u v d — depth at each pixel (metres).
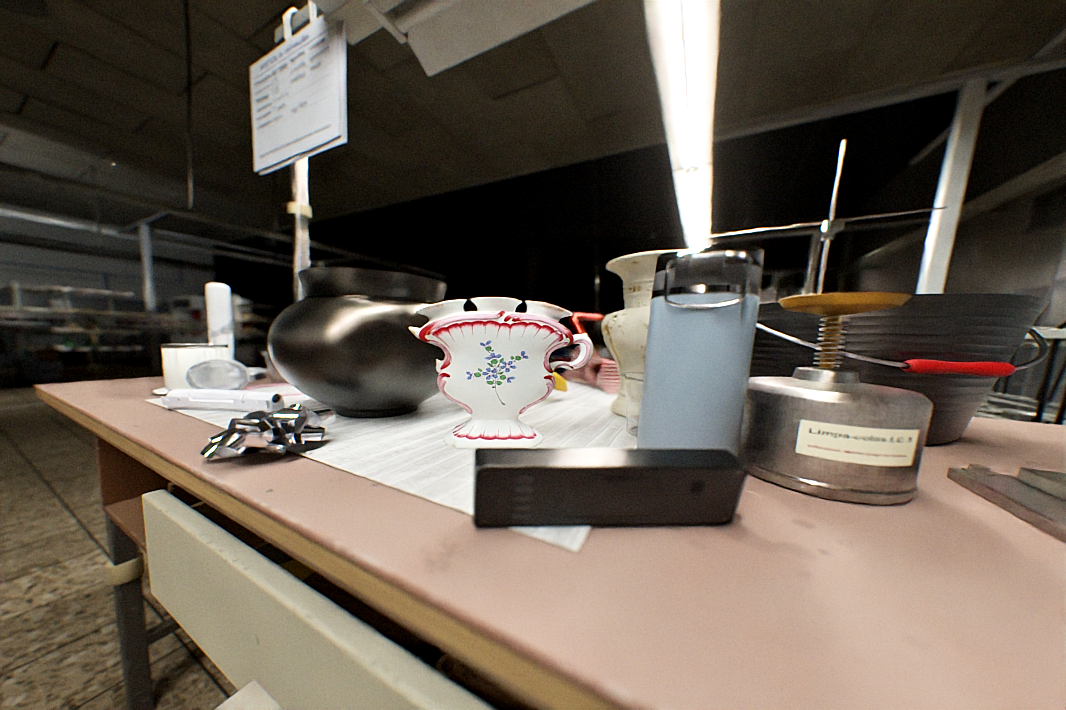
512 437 0.339
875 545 0.195
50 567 1.106
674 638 0.129
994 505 0.250
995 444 0.413
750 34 2.093
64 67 2.548
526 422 0.440
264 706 0.247
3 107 3.050
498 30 0.602
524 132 3.147
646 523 0.203
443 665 0.277
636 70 2.402
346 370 0.358
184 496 0.395
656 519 0.203
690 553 0.182
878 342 0.369
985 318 0.339
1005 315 0.339
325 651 0.209
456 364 0.327
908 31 2.038
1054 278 2.290
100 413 0.423
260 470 0.270
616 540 0.191
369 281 0.378
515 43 2.212
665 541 0.192
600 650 0.124
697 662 0.120
